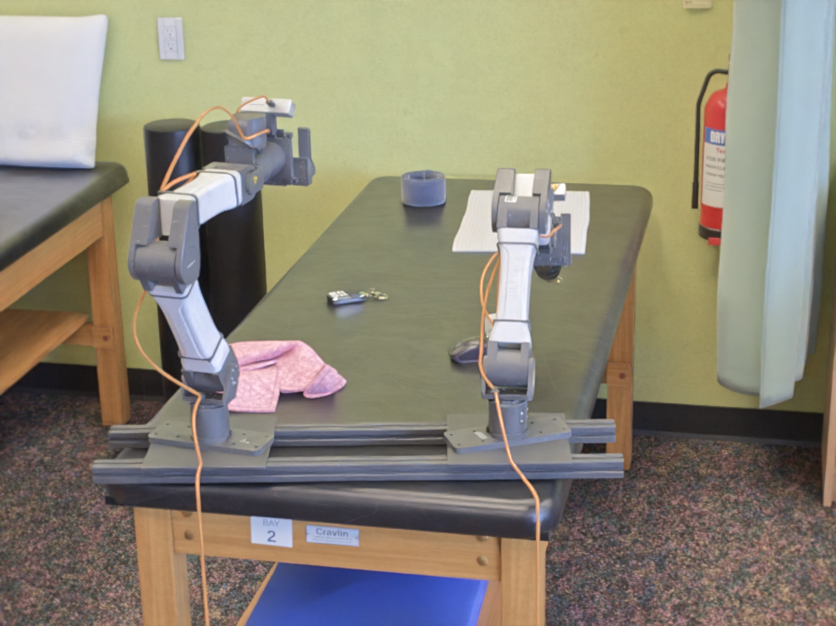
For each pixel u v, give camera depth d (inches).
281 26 173.33
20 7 178.98
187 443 103.53
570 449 106.73
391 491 100.76
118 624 144.06
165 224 96.60
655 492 166.56
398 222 154.63
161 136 165.97
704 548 155.11
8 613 146.24
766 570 150.87
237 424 106.92
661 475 170.28
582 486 168.20
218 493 102.53
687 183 169.66
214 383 102.51
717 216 163.50
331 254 145.77
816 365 173.35
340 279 139.04
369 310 131.52
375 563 105.28
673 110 167.39
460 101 171.90
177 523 107.49
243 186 102.44
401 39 171.00
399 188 166.03
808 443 176.23
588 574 150.83
